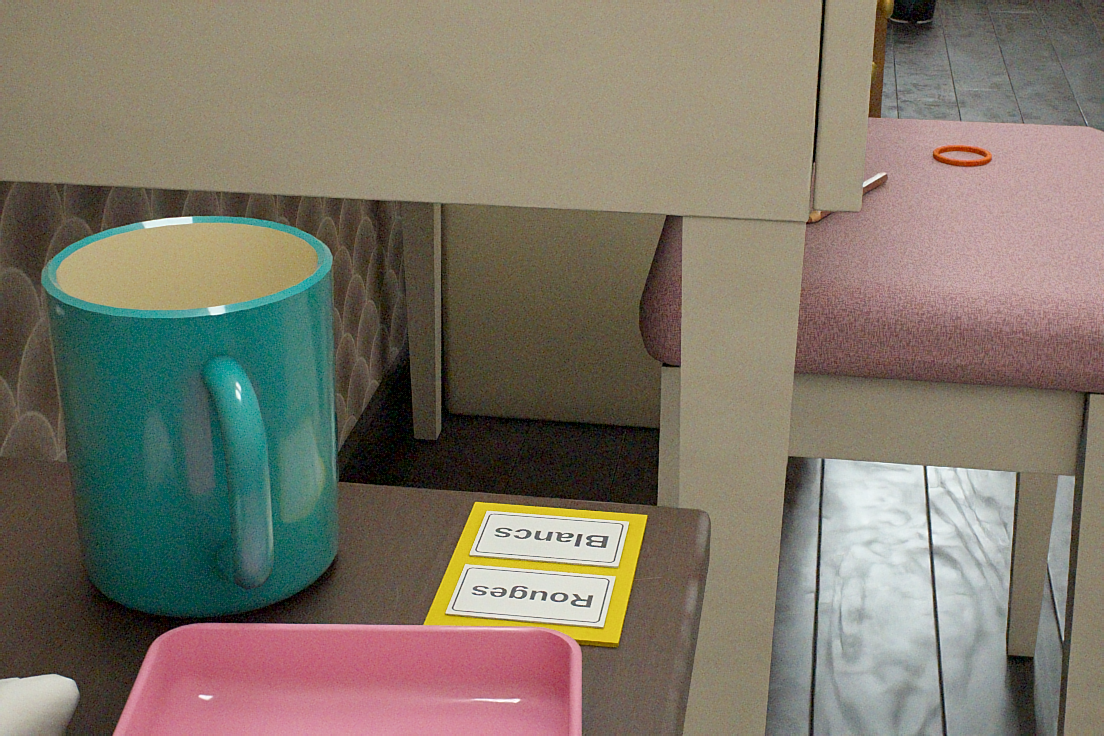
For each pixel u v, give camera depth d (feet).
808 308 3.367
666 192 2.178
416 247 5.894
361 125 2.207
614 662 1.584
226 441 1.458
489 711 1.498
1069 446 3.473
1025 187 3.923
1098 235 3.630
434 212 5.846
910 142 4.245
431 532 1.804
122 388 1.539
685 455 2.328
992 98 10.409
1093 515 3.483
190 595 1.620
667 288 3.414
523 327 6.202
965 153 4.162
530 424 6.332
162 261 1.737
